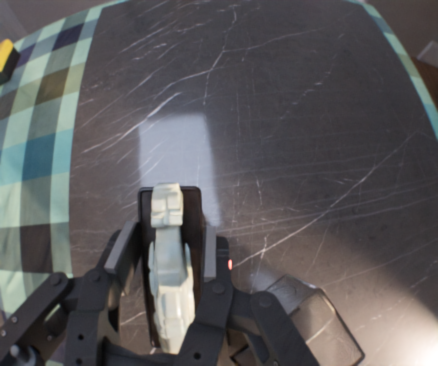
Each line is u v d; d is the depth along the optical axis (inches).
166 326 4.12
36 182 8.54
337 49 11.05
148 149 9.06
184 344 2.33
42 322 2.40
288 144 9.34
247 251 8.24
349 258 8.26
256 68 10.28
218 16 11.25
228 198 8.69
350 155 9.36
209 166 8.97
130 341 7.18
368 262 8.22
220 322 2.82
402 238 8.50
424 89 11.02
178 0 11.65
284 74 10.27
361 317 7.63
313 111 9.81
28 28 34.65
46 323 2.85
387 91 10.52
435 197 9.08
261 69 10.28
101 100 9.60
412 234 8.56
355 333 7.45
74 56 10.39
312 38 11.14
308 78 10.30
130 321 7.39
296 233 8.45
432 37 24.49
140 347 7.14
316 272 8.10
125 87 9.80
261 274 8.04
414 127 10.05
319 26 11.51
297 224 8.54
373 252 8.33
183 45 10.54
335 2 12.59
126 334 7.24
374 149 9.51
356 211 8.74
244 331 3.32
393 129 9.88
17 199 8.29
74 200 8.42
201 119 9.47
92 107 9.50
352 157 9.34
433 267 8.15
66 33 10.99
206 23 11.05
